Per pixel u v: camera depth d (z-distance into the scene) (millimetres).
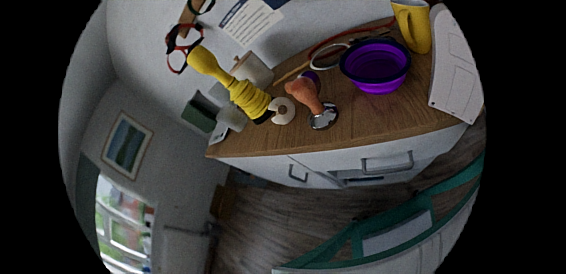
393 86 120
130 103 931
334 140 180
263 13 332
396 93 131
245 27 391
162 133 1266
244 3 299
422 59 96
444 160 269
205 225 1306
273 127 301
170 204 1136
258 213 1120
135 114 989
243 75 404
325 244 208
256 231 1009
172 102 1027
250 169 616
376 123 142
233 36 431
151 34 374
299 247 696
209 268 946
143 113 1080
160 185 1111
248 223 1122
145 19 271
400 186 480
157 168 1135
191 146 1551
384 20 192
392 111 129
